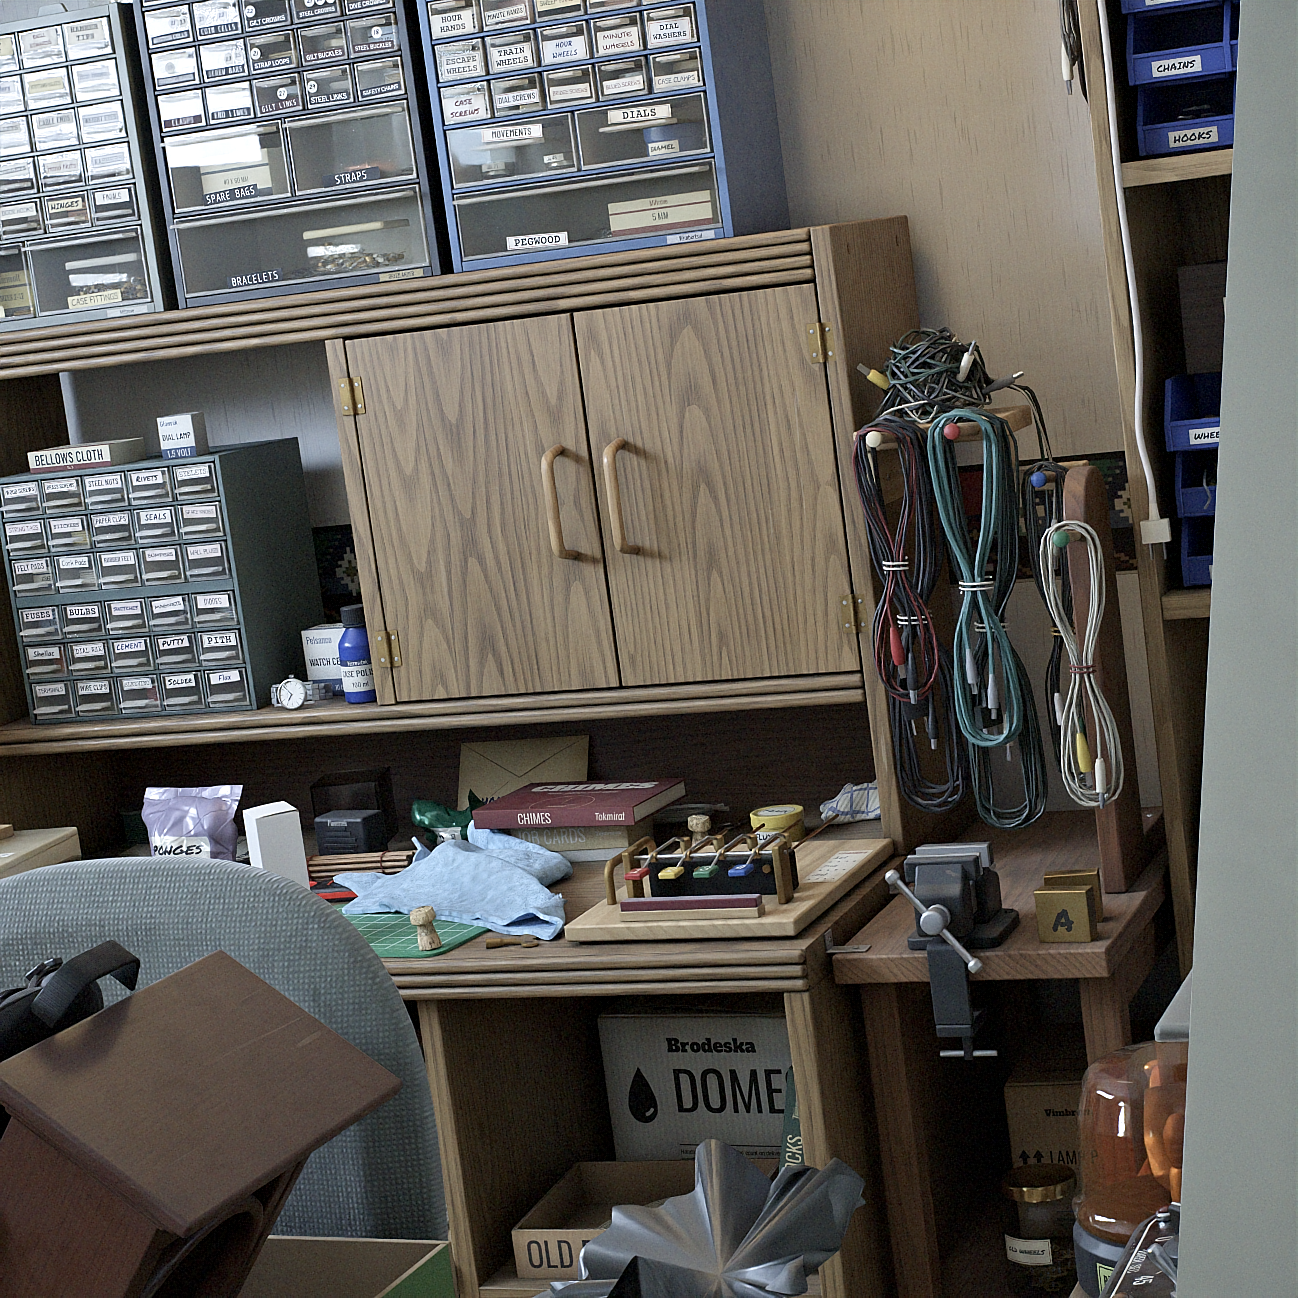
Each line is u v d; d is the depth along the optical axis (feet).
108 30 9.736
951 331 8.859
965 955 7.926
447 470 9.393
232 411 10.760
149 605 10.017
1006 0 9.422
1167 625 8.574
